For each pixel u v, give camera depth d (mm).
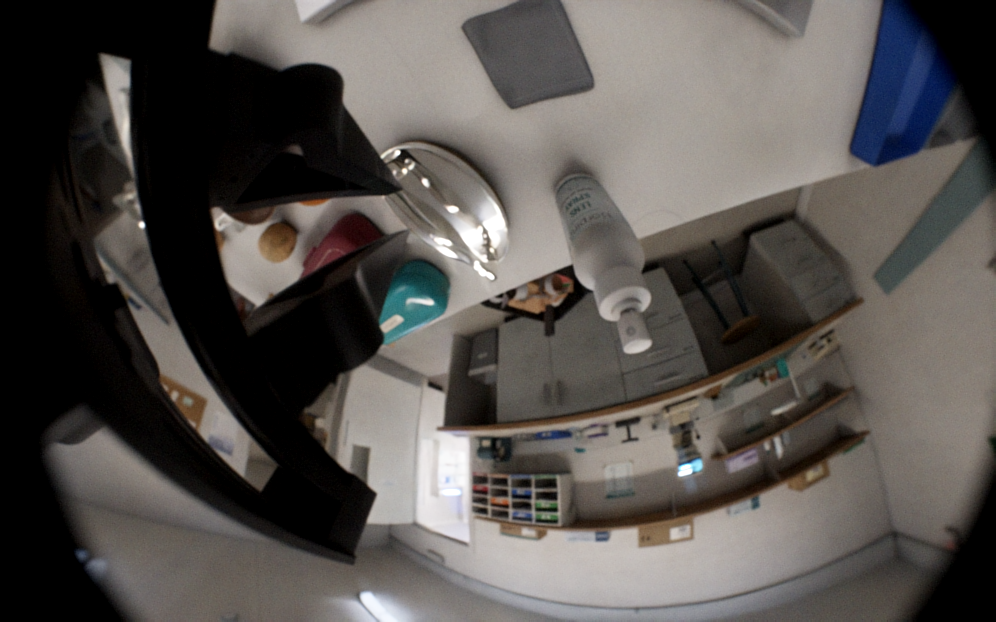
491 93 104
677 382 927
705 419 1142
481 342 2021
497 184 166
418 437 2554
